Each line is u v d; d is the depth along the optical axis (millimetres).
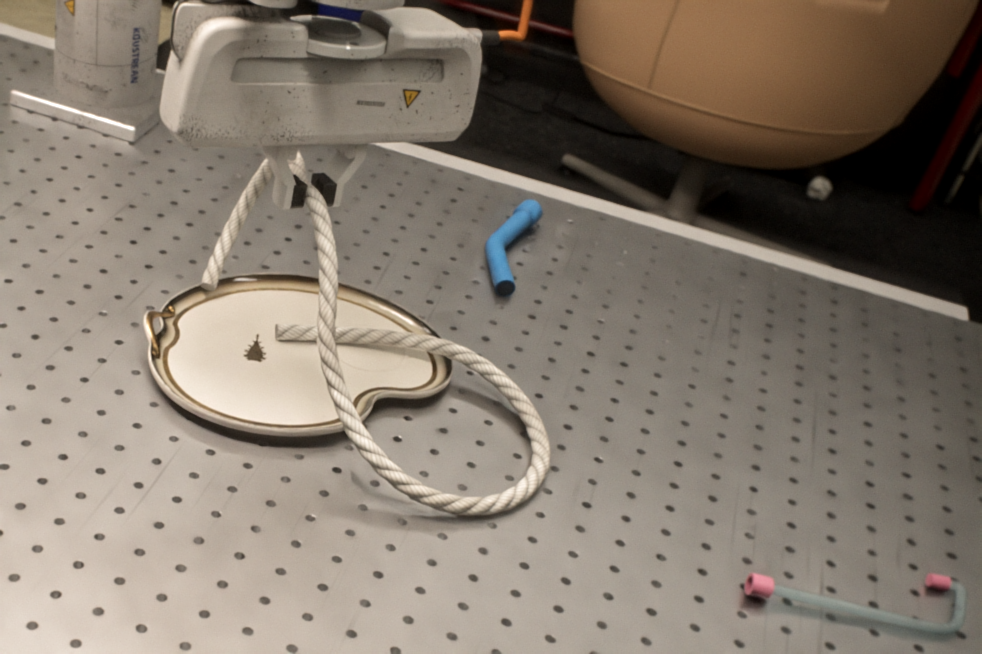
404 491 737
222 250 895
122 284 902
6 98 1118
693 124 2244
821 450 860
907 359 975
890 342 993
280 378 825
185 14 682
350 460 778
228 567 689
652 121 2304
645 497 791
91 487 725
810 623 719
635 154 3028
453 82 763
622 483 799
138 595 663
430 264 988
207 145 716
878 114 2201
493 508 748
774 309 1009
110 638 637
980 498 843
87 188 1007
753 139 2226
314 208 767
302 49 708
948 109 2954
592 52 2339
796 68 2093
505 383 840
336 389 742
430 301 946
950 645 721
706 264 1054
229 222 898
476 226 1050
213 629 651
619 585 722
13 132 1067
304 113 731
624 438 838
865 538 789
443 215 1057
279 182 773
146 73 1101
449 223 1047
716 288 1023
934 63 2168
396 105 755
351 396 820
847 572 760
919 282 2698
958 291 2690
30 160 1031
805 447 860
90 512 708
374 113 752
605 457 818
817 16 2029
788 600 734
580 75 3399
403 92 753
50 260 914
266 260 957
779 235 2785
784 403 900
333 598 681
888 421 901
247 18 695
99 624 643
